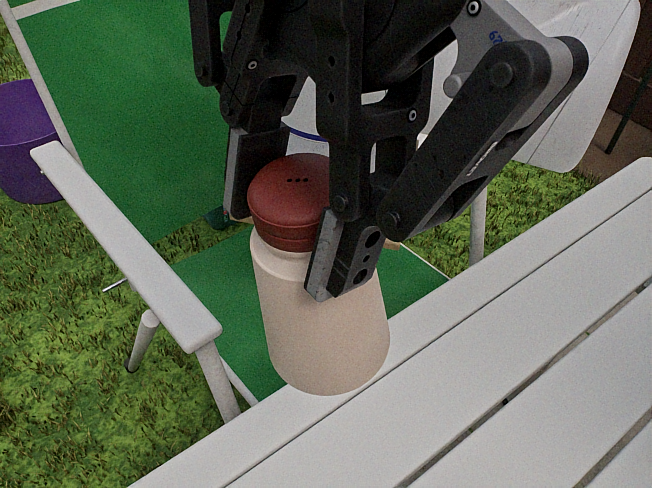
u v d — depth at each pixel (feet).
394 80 0.462
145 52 2.874
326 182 0.605
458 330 1.786
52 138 5.000
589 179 5.973
